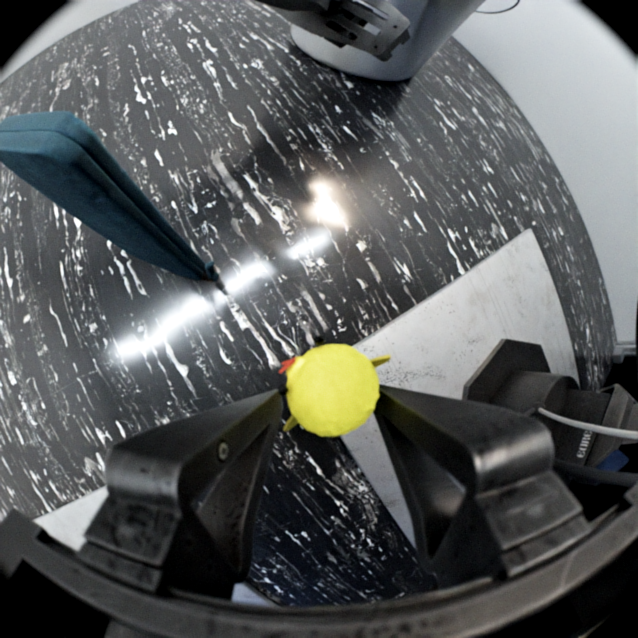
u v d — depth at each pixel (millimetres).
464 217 319
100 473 201
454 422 55
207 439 55
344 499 260
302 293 264
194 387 236
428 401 75
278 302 259
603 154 292
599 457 140
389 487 260
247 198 257
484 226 327
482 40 342
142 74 229
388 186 295
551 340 336
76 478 191
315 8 99
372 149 295
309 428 87
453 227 313
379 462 259
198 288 242
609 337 425
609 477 51
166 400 228
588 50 167
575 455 176
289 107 275
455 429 51
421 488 70
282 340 257
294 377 90
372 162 293
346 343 271
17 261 186
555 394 224
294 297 262
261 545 235
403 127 310
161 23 234
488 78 391
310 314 265
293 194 269
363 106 299
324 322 268
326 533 253
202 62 251
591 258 417
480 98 368
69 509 173
